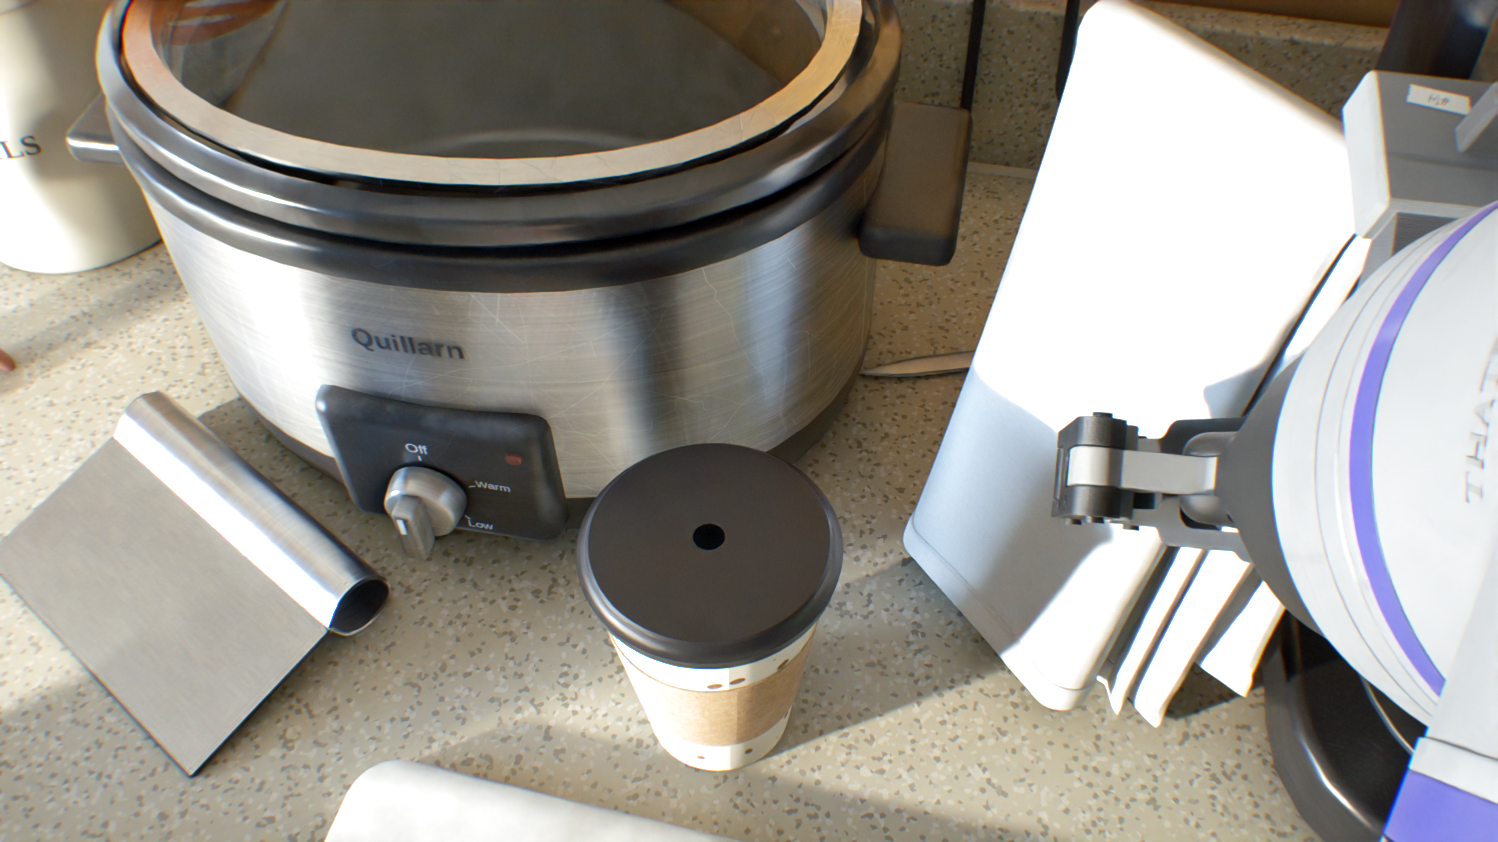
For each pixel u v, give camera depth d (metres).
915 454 0.575
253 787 0.477
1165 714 0.493
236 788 0.477
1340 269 0.347
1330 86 0.622
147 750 0.486
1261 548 0.282
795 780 0.478
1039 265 0.428
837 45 0.454
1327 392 0.216
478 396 0.466
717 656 0.389
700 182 0.416
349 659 0.511
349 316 0.447
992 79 0.658
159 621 0.513
